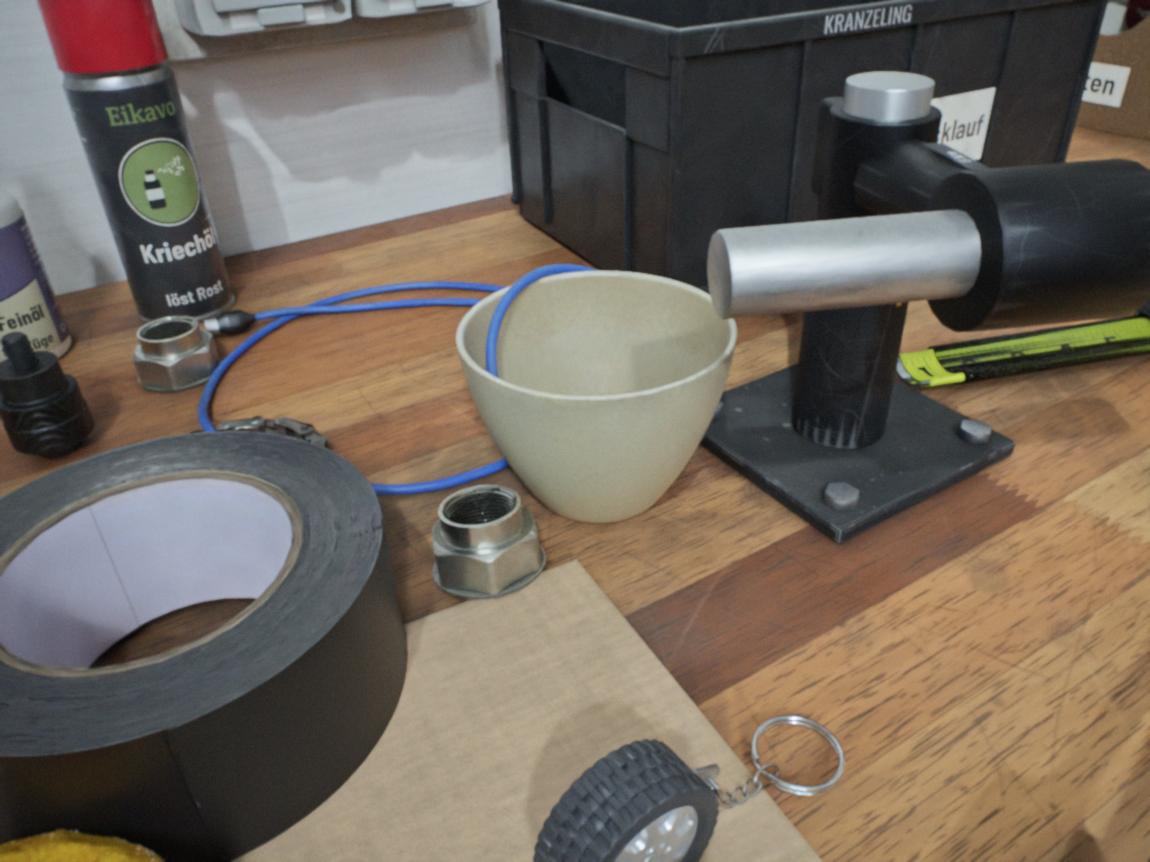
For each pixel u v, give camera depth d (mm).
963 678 267
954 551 315
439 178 658
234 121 566
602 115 605
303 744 220
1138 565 306
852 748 248
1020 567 307
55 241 542
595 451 290
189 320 441
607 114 607
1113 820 227
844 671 271
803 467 347
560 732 250
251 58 555
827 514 322
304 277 544
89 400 426
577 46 471
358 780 239
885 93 286
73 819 200
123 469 277
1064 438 372
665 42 401
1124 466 354
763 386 400
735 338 305
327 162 609
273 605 224
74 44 411
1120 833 224
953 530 325
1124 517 328
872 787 238
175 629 296
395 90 612
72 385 378
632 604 298
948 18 461
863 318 324
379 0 496
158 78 435
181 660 209
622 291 358
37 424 367
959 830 226
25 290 436
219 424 388
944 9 456
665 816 193
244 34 514
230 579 295
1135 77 718
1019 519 329
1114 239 211
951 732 251
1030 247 209
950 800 234
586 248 539
